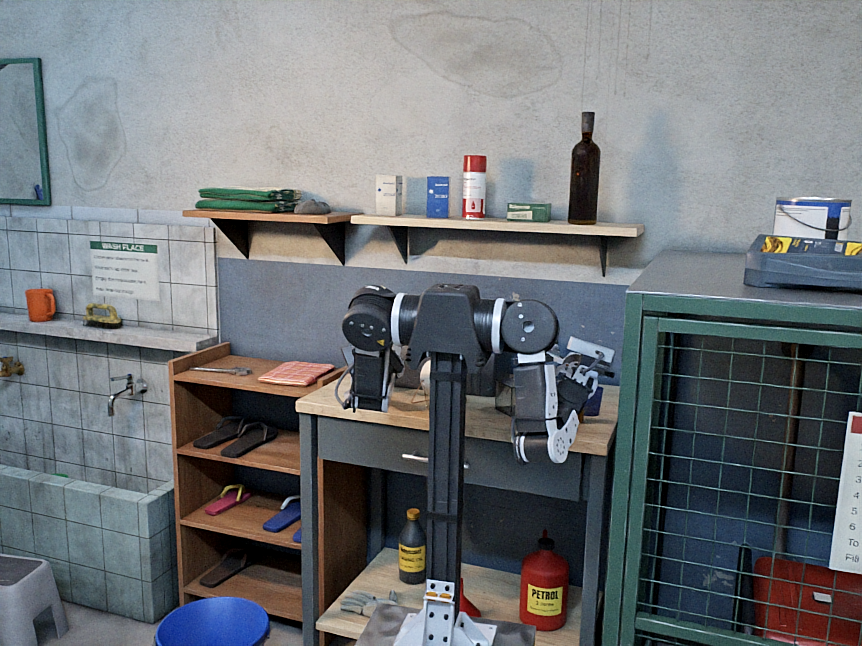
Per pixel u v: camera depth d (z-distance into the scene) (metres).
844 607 1.693
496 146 2.218
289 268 2.532
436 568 1.539
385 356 1.546
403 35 2.258
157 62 2.574
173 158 2.618
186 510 2.507
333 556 2.364
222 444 2.478
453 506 1.506
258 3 2.406
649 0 2.008
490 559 2.457
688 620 2.261
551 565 2.094
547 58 2.125
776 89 1.940
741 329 1.302
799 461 2.075
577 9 2.075
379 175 2.217
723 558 2.193
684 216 2.070
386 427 1.936
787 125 1.946
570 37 2.094
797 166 1.954
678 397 2.159
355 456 1.983
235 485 2.631
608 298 2.180
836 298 1.314
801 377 1.947
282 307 2.568
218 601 2.191
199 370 2.440
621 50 2.054
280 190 2.311
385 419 1.919
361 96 2.338
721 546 2.189
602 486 1.763
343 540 2.422
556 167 2.168
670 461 2.198
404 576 2.332
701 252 2.049
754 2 1.924
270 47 2.417
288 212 2.345
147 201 2.688
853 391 1.998
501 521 2.420
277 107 2.445
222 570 2.607
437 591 1.546
